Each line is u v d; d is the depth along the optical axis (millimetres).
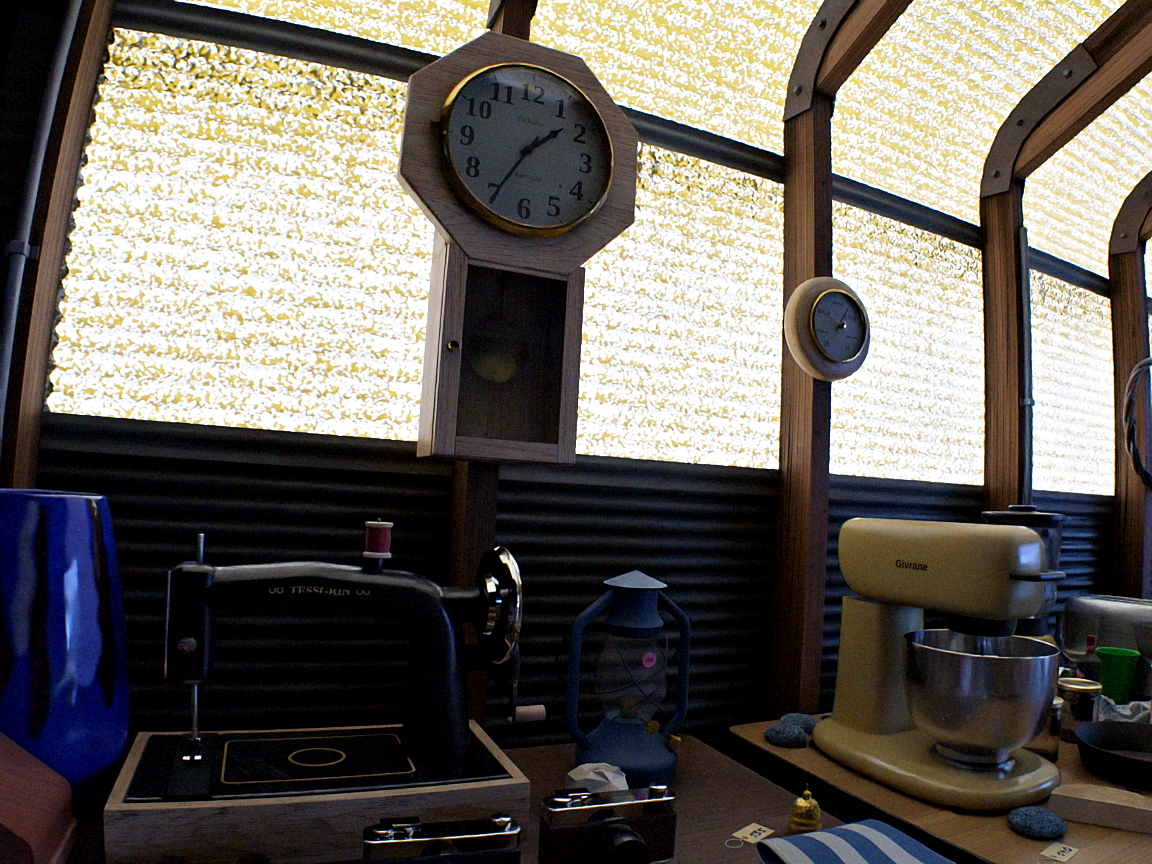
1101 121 1553
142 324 900
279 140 977
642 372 1201
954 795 779
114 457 877
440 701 740
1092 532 1747
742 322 1292
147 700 881
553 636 1121
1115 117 1543
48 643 593
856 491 1394
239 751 706
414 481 1044
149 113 901
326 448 989
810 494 1223
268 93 969
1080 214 1768
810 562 1218
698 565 1230
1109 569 1776
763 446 1300
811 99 1267
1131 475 1750
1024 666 783
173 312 914
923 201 1520
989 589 823
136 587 885
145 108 903
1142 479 1660
